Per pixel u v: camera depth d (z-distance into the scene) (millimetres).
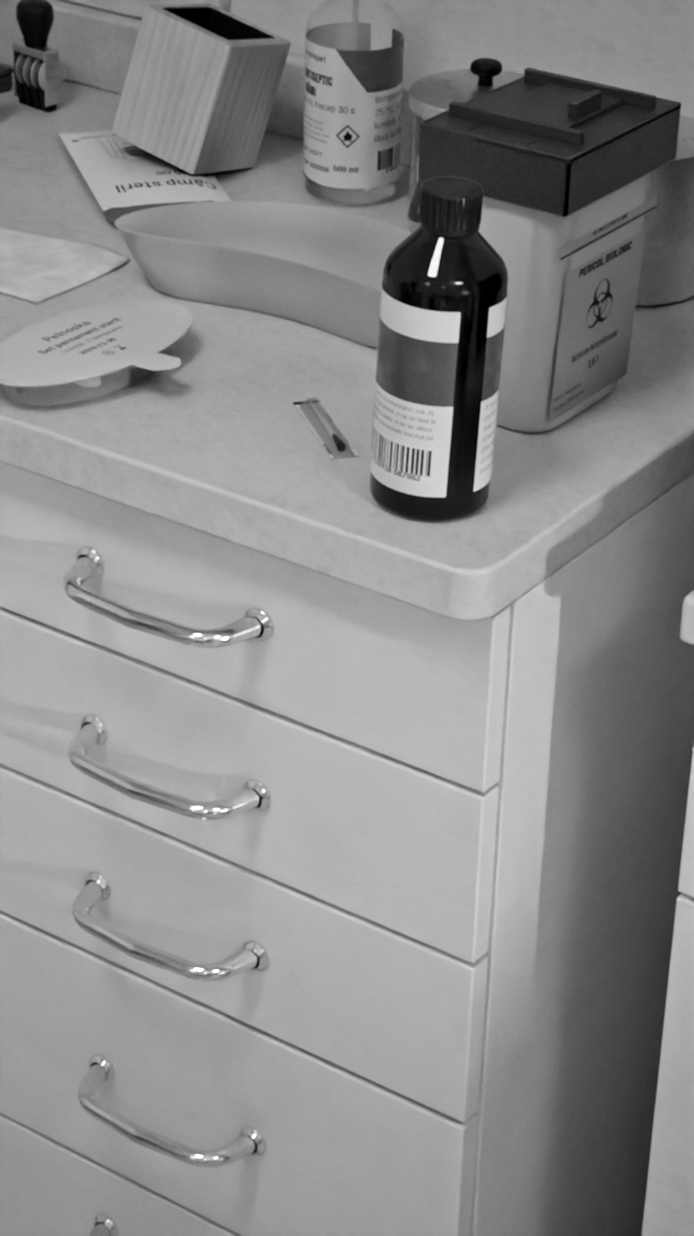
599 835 1646
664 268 1736
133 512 1568
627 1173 1871
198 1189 1785
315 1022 1651
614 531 1531
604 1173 1833
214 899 1661
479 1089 1613
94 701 1654
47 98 2070
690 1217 1594
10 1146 1892
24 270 1770
